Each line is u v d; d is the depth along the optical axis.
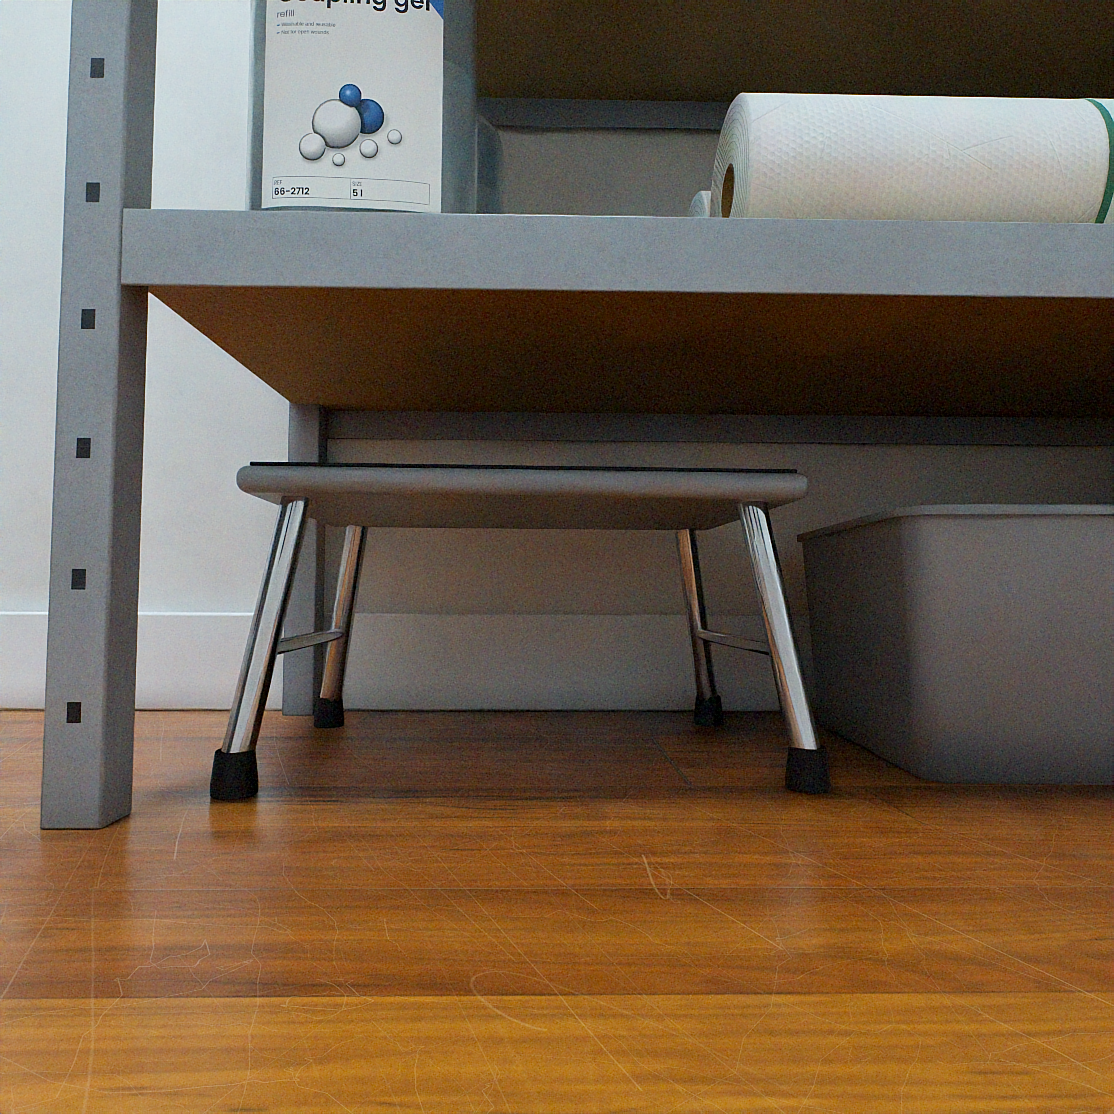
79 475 0.450
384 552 0.920
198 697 0.893
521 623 0.905
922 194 0.501
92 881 0.362
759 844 0.421
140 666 0.893
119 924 0.315
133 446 0.473
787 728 0.542
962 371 0.737
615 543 0.927
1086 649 0.554
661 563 0.927
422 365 0.727
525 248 0.463
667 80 0.897
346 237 0.461
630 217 0.465
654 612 0.923
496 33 0.824
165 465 0.920
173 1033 0.237
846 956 0.290
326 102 0.523
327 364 0.725
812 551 0.793
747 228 0.466
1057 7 0.783
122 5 0.465
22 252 0.929
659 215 0.948
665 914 0.328
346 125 0.523
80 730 0.443
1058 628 0.554
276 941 0.300
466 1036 0.236
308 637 0.642
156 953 0.290
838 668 0.734
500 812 0.480
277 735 0.738
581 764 0.618
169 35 0.947
